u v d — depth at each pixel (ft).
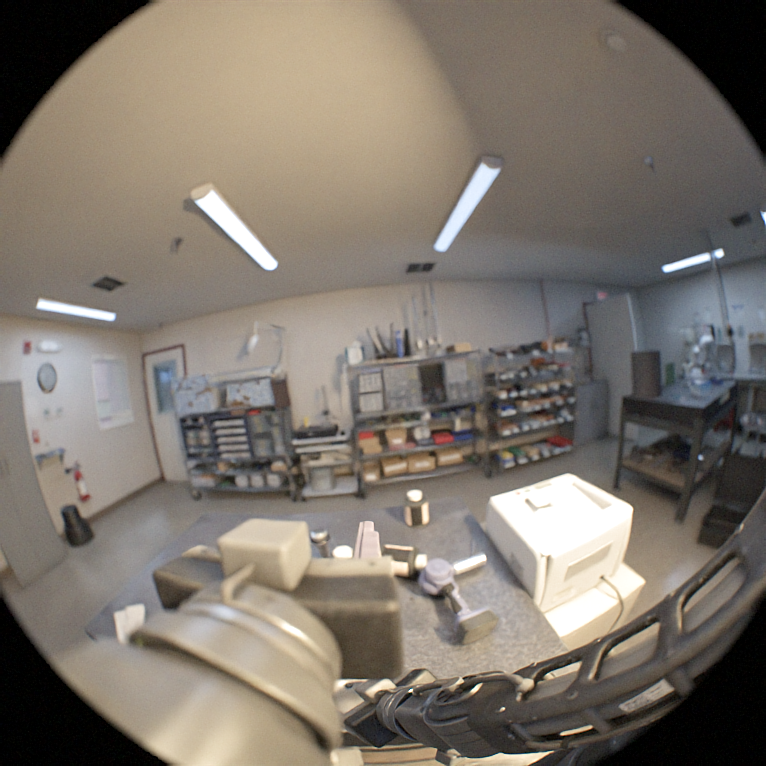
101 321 7.185
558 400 9.761
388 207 5.296
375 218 5.743
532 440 12.111
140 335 10.826
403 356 10.145
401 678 0.573
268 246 6.230
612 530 1.527
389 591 0.270
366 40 1.269
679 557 2.414
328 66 1.610
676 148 1.408
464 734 0.169
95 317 6.540
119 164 1.722
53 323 4.788
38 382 4.024
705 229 3.247
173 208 3.435
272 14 0.639
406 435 11.758
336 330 11.437
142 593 1.360
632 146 2.083
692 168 1.551
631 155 2.324
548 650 0.920
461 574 2.011
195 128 1.934
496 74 1.670
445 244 7.022
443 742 0.193
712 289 6.124
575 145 2.695
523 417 10.550
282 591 0.259
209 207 3.580
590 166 3.132
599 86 1.209
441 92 2.141
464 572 2.030
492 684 0.276
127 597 1.198
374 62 1.626
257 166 3.218
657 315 10.940
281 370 9.942
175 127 1.733
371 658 0.215
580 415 10.681
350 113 2.499
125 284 5.382
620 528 1.534
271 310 11.250
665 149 1.636
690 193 2.307
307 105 2.212
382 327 11.533
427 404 9.880
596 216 5.023
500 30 0.917
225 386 11.255
